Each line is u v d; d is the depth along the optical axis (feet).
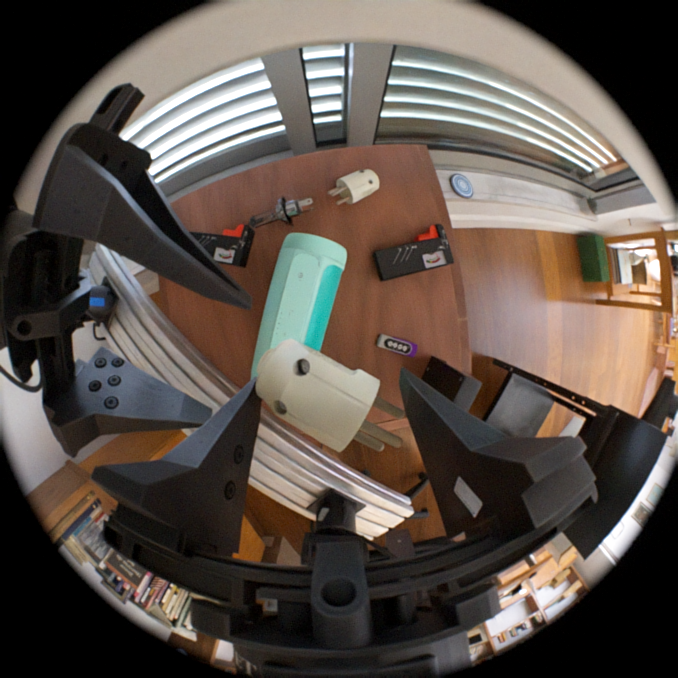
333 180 0.911
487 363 3.213
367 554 0.605
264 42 0.220
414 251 0.881
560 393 1.713
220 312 0.990
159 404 0.251
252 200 0.920
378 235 0.949
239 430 0.261
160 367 0.890
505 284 3.044
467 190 1.698
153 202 0.193
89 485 0.913
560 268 2.985
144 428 0.221
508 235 2.932
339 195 0.922
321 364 0.301
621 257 2.122
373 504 1.016
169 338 0.885
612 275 2.424
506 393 2.703
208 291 0.198
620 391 3.447
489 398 3.297
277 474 0.973
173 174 1.399
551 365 3.240
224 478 0.209
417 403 0.291
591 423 1.288
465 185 1.690
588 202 1.467
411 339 1.010
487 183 1.714
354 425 0.272
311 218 0.937
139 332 0.867
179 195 1.691
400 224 0.941
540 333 3.153
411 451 3.407
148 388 0.262
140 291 0.925
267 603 2.762
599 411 1.096
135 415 0.211
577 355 3.224
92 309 0.678
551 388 1.876
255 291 0.979
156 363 0.888
